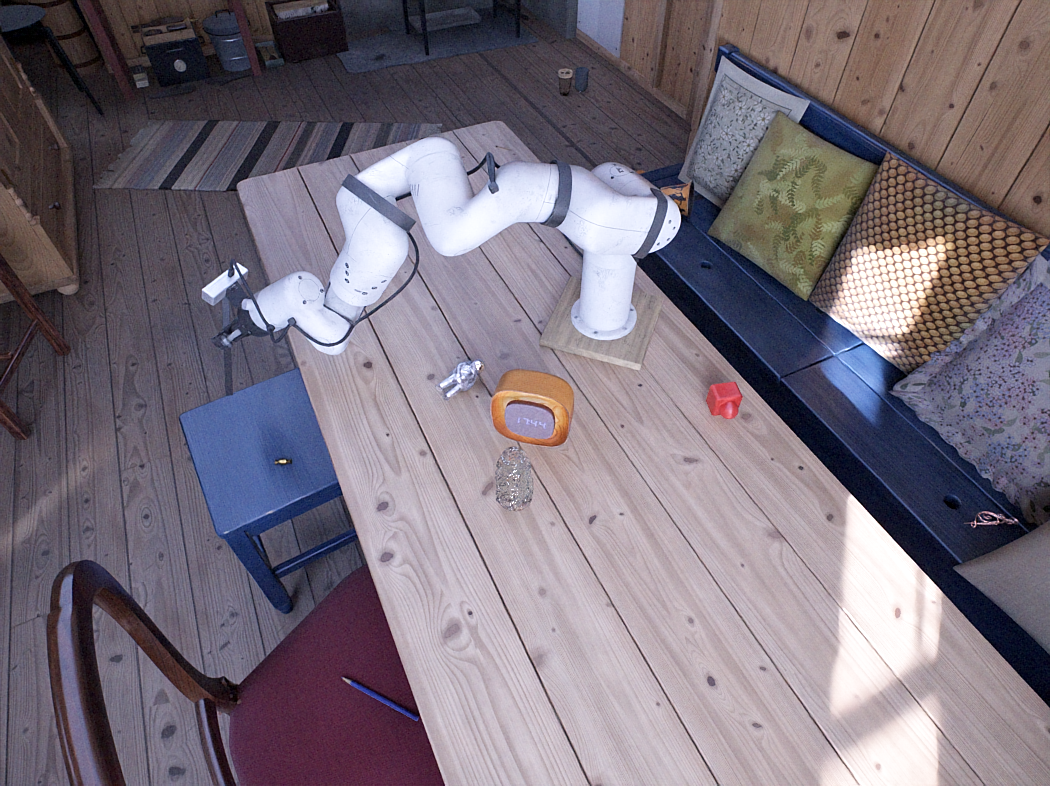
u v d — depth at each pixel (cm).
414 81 364.6
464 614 91.2
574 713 82.9
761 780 78.0
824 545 98.1
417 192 91.6
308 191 161.0
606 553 97.3
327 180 162.8
